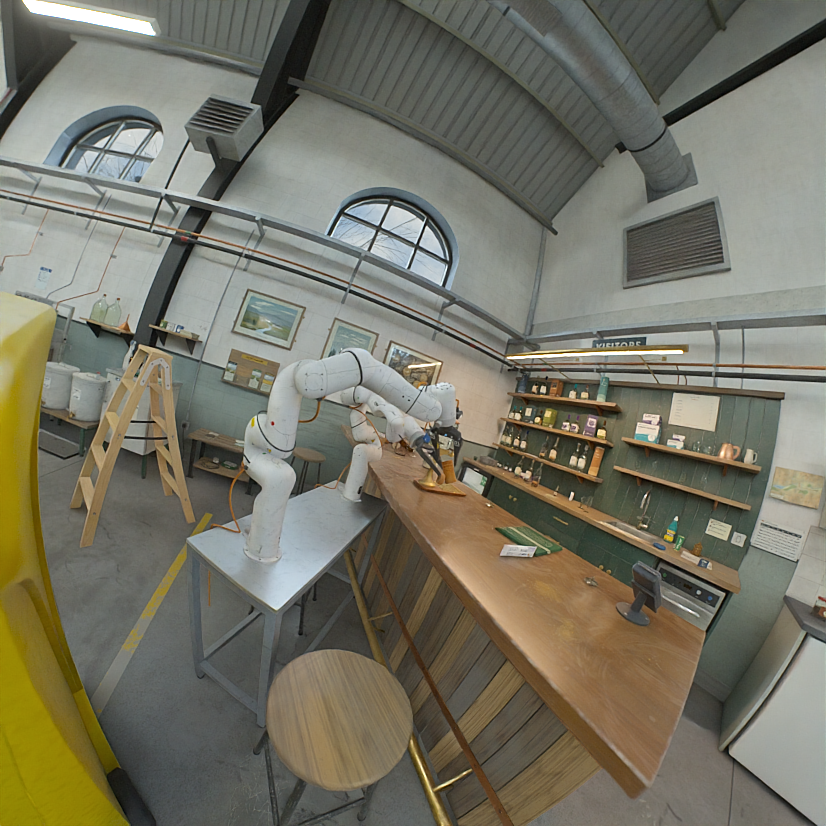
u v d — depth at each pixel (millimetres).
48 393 1127
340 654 465
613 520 1735
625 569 1269
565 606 486
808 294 605
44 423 1260
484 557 706
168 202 1616
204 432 2198
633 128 1248
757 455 900
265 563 604
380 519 1422
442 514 1003
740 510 921
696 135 1172
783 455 744
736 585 622
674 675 225
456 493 1331
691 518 1236
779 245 746
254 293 2346
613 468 1896
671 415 1604
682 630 350
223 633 800
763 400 911
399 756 242
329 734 259
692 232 1444
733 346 1155
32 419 116
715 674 626
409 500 1063
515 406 3430
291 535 801
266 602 472
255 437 613
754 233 907
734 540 893
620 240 2306
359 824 255
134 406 1001
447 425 835
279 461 646
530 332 3598
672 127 1402
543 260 3669
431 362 3183
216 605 934
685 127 1258
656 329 1677
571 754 236
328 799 308
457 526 914
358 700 350
